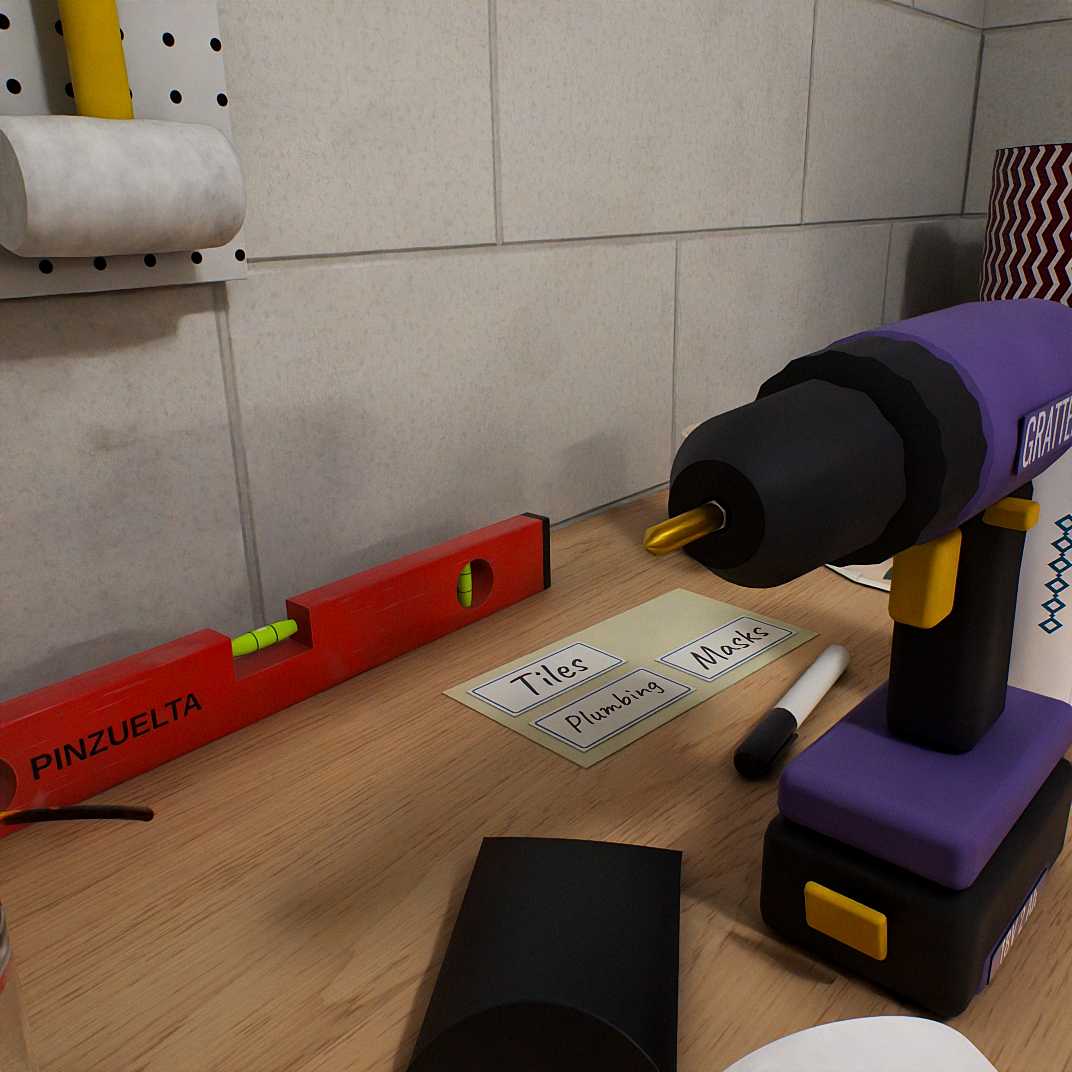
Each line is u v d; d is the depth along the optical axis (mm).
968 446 237
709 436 211
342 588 552
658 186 819
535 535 660
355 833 422
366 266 614
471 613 627
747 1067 204
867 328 1181
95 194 405
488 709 522
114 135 413
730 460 202
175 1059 312
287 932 366
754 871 394
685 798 442
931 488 231
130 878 397
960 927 306
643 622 624
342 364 616
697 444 212
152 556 546
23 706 428
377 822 430
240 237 521
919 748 349
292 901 382
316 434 612
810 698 503
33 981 345
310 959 353
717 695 533
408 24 601
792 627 613
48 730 429
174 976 346
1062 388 284
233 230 463
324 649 540
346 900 382
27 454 485
